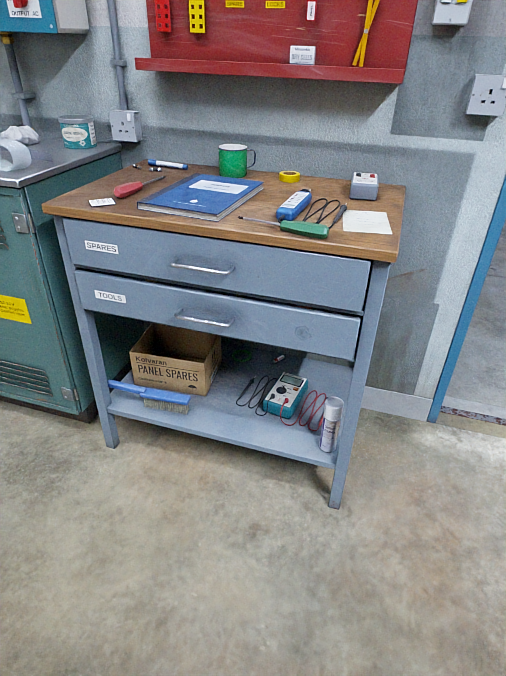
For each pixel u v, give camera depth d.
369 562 1.261
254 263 1.009
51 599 1.158
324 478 1.497
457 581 1.223
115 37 1.309
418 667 1.053
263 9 1.172
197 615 1.135
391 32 1.119
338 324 1.029
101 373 1.406
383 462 1.560
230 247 1.005
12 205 1.170
